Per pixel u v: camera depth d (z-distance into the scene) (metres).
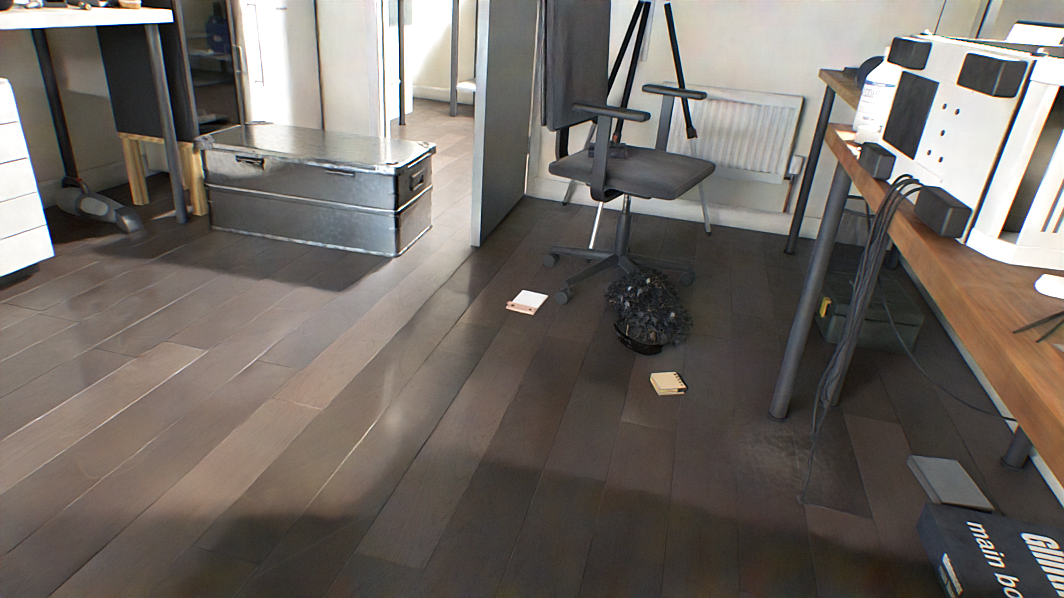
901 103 1.006
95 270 2.221
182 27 2.444
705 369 1.935
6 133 1.952
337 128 3.451
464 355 1.905
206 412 1.586
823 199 2.986
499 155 2.727
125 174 3.027
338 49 3.282
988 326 0.587
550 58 2.040
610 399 1.759
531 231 2.871
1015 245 0.720
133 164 2.725
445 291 2.273
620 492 1.442
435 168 3.658
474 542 1.286
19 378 1.657
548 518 1.357
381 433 1.562
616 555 1.284
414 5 5.297
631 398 1.771
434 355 1.893
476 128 2.455
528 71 3.000
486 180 2.590
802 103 2.855
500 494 1.409
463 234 2.777
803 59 2.789
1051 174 0.685
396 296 2.211
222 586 1.160
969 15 2.592
